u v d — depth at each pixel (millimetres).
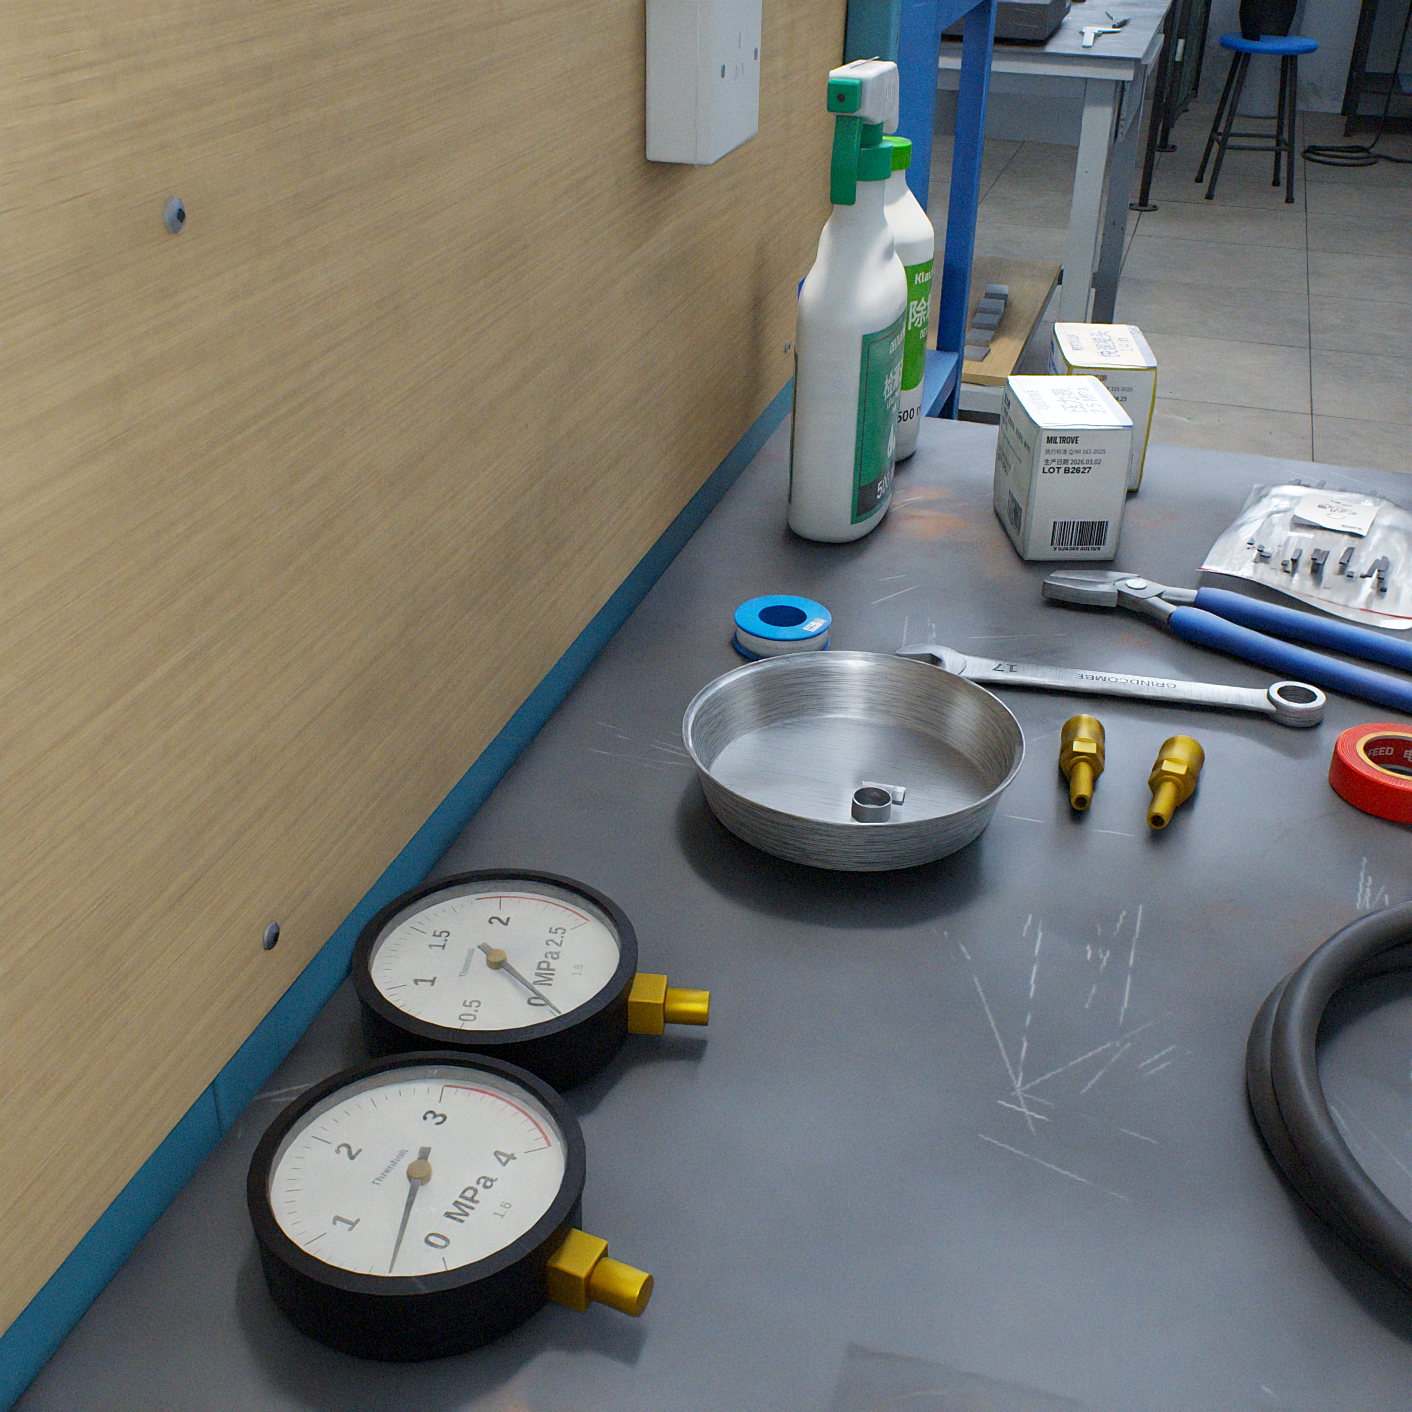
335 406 577
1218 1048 624
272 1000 602
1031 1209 553
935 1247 538
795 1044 622
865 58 1463
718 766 769
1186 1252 538
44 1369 492
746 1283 524
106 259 445
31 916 459
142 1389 486
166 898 523
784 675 800
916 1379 494
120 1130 519
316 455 570
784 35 1058
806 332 959
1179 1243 541
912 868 722
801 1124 585
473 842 733
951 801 747
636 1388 490
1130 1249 539
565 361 781
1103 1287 525
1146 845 740
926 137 1663
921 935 681
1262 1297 523
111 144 439
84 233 434
